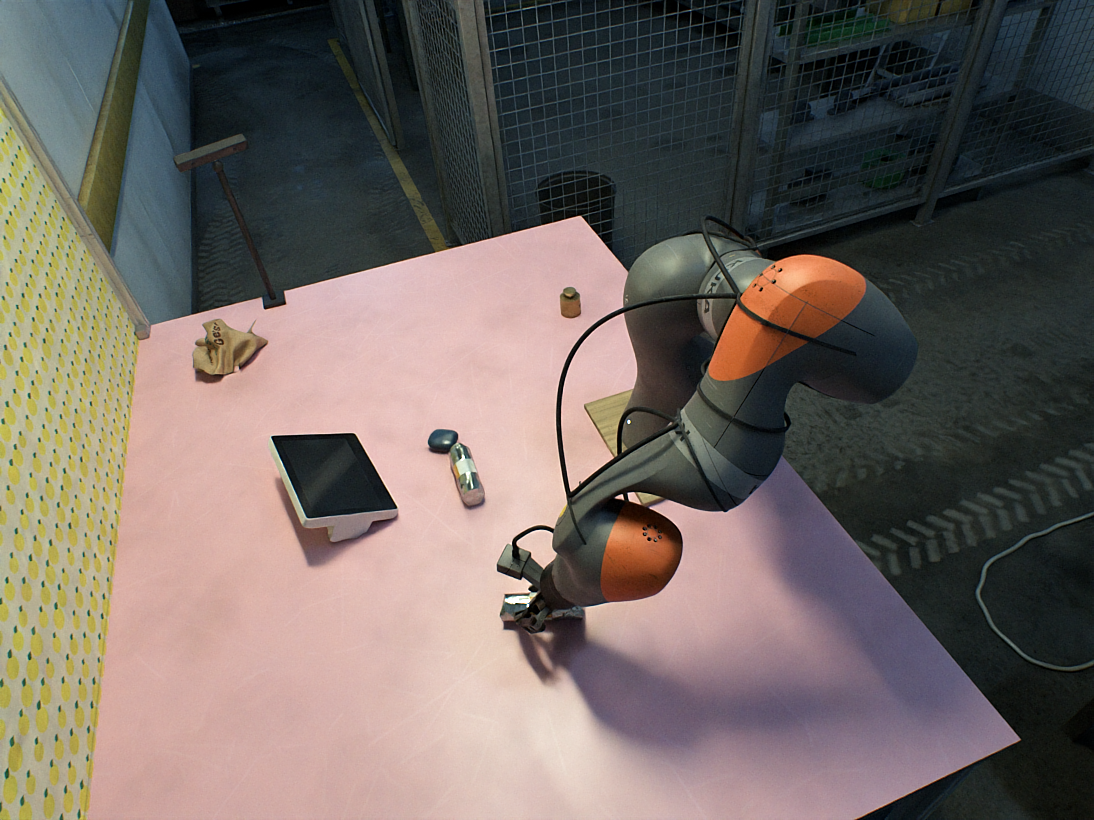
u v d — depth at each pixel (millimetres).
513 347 1723
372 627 1204
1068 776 1664
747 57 2517
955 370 2679
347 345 1779
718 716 1054
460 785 1012
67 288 1515
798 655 1112
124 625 1244
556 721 1067
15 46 2114
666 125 4478
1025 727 1749
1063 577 2032
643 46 5588
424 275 1985
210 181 4394
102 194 2354
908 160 3200
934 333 2841
